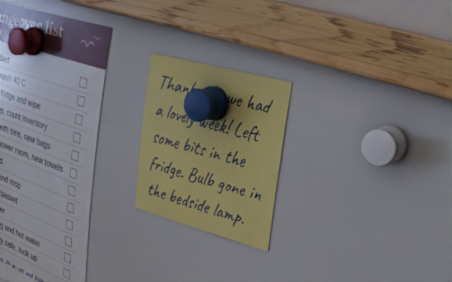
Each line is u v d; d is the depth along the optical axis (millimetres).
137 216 441
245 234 419
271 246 415
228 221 421
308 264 410
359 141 391
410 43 365
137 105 429
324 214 403
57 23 440
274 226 413
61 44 442
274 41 386
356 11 391
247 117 408
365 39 372
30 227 473
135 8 409
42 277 476
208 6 395
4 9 454
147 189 435
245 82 405
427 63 364
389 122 385
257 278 421
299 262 412
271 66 399
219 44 407
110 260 454
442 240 386
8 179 473
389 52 369
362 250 399
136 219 442
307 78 394
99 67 434
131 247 446
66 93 445
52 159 457
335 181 398
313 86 394
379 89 384
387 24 387
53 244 467
